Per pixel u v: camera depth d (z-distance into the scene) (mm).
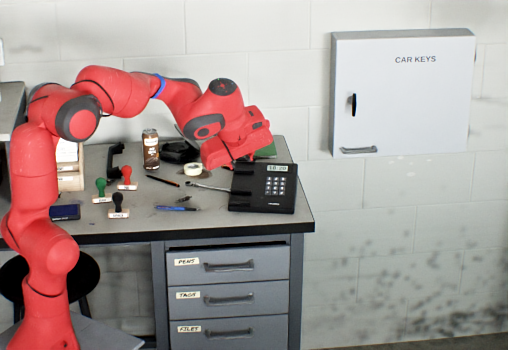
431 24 3111
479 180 3370
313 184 3331
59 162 2920
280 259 2736
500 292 3585
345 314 3573
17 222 2254
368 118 3136
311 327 3587
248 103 3189
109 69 2228
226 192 2857
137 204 2802
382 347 3624
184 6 3035
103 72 2207
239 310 2800
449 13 3098
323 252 3450
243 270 2697
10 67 3080
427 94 3113
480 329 3653
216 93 2386
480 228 3456
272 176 2820
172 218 2718
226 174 2969
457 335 3657
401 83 3091
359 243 3444
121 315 3509
